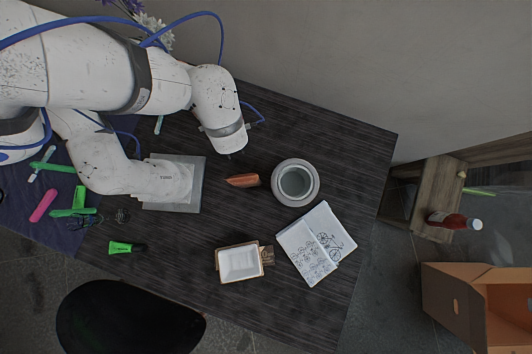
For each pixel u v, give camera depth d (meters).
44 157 0.603
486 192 1.228
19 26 0.120
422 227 0.823
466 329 0.924
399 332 1.198
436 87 0.464
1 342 1.172
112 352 0.453
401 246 1.272
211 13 0.223
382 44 0.409
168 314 0.605
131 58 0.169
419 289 1.234
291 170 0.518
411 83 0.481
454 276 1.013
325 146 0.624
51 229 0.582
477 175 1.134
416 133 0.685
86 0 0.605
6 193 0.593
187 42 0.644
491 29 0.310
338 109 0.718
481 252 1.268
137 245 0.563
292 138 0.627
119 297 0.594
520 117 0.453
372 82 0.526
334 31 0.420
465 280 0.957
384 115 0.651
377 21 0.367
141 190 0.415
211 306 0.556
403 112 0.600
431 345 1.187
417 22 0.343
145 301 0.627
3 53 0.115
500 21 0.295
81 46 0.147
